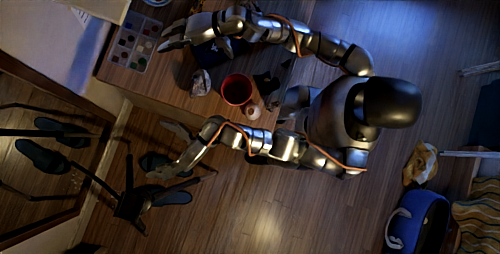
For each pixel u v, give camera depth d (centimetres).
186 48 127.6
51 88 91.3
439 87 224.9
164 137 196.9
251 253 198.3
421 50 225.4
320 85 213.3
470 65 229.7
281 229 202.0
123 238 189.0
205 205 196.9
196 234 194.8
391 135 217.2
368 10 222.4
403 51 223.5
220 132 84.3
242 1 125.7
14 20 71.9
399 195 214.4
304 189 206.1
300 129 130.6
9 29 71.3
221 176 199.6
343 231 207.3
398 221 201.7
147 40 125.7
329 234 205.9
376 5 223.5
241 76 121.1
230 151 201.7
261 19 87.9
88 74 120.7
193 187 196.8
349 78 96.7
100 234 187.4
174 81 125.9
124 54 123.4
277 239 201.1
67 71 103.9
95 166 159.9
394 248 196.9
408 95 75.9
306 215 204.9
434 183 218.5
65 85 105.9
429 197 193.7
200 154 86.0
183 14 128.5
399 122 77.3
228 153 201.4
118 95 166.0
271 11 133.6
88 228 186.8
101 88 138.9
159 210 193.0
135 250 189.3
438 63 226.4
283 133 89.3
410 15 226.5
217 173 197.6
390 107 75.6
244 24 85.6
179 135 87.8
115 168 191.6
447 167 220.8
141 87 124.0
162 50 91.3
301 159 93.1
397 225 200.9
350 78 96.6
